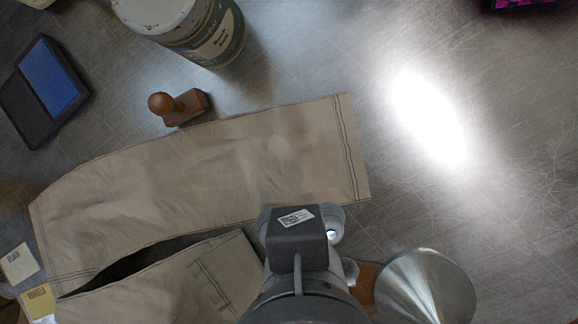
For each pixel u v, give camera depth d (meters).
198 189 0.340
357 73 0.289
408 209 0.292
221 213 0.339
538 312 0.274
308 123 0.299
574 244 0.261
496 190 0.271
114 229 0.373
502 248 0.275
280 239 0.123
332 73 0.295
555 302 0.270
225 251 0.341
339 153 0.300
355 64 0.289
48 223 0.405
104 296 0.300
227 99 0.324
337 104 0.295
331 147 0.301
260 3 0.304
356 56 0.287
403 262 0.285
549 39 0.249
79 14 0.358
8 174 0.416
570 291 0.266
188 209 0.349
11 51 0.390
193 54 0.267
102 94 0.363
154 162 0.351
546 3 0.247
